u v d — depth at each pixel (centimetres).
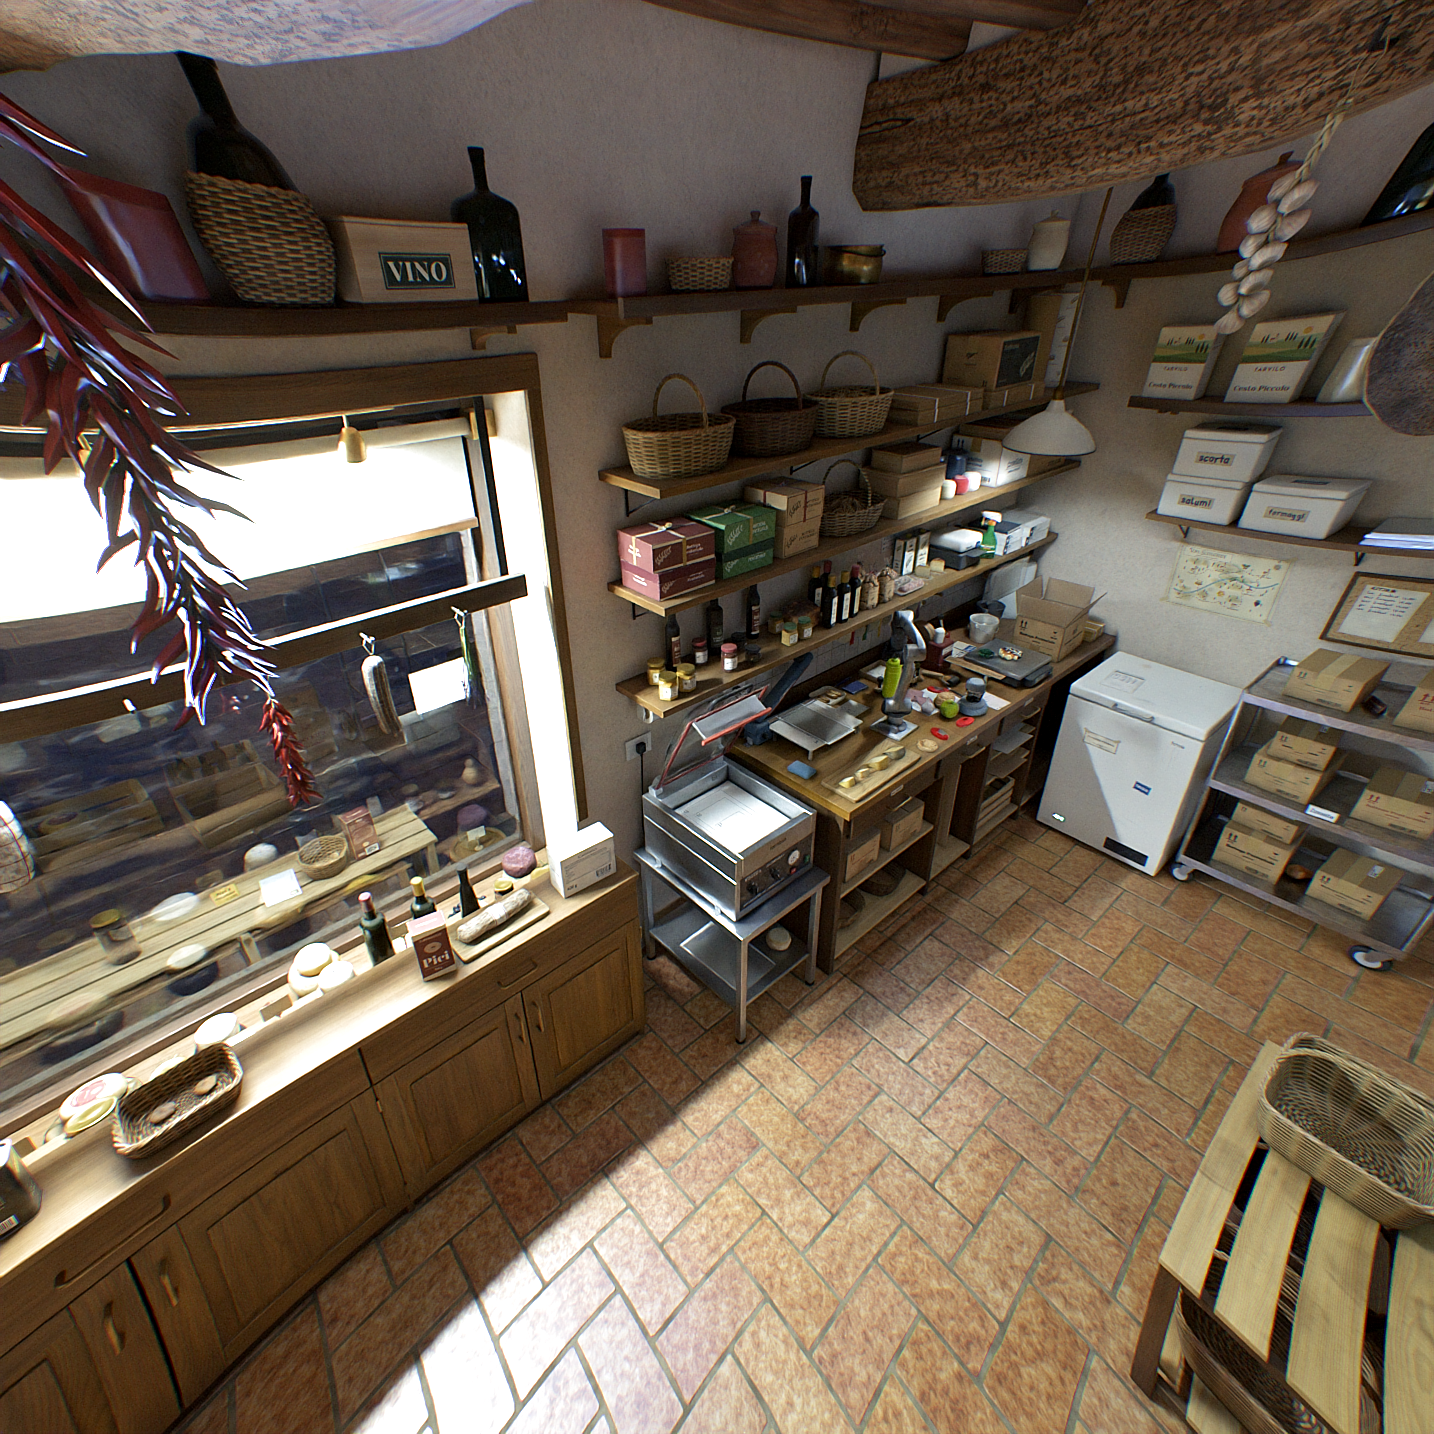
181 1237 196.7
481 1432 213.5
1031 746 396.5
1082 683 373.7
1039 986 325.8
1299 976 333.0
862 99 253.1
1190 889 374.8
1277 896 350.6
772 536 264.2
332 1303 235.6
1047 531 406.4
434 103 174.7
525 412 213.8
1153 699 359.9
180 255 143.1
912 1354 222.7
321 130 164.0
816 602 317.9
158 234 140.5
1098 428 381.9
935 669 374.5
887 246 284.9
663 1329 225.8
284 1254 220.3
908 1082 288.6
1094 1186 258.8
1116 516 389.7
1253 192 305.8
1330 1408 187.7
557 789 288.8
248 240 144.7
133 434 47.1
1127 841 381.2
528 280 200.7
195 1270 203.4
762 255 224.2
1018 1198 254.6
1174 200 326.5
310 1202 219.0
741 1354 221.5
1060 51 215.2
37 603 179.4
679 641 275.3
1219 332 200.5
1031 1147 268.3
